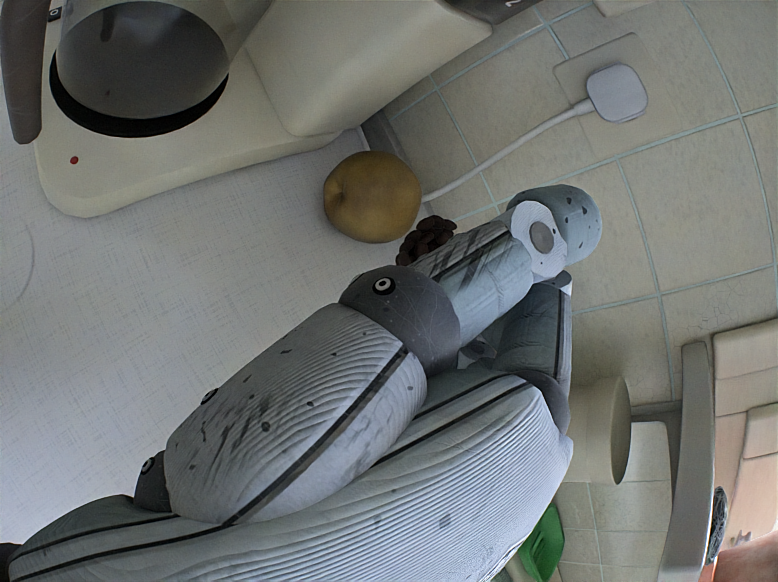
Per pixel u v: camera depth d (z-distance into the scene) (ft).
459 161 0.968
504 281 0.210
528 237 0.227
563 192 0.253
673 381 0.799
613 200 0.749
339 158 1.002
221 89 0.640
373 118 1.022
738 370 0.604
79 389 0.468
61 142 0.412
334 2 0.523
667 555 0.317
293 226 0.855
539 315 0.250
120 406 0.516
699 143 0.546
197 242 0.685
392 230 0.836
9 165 0.399
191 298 0.657
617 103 0.581
